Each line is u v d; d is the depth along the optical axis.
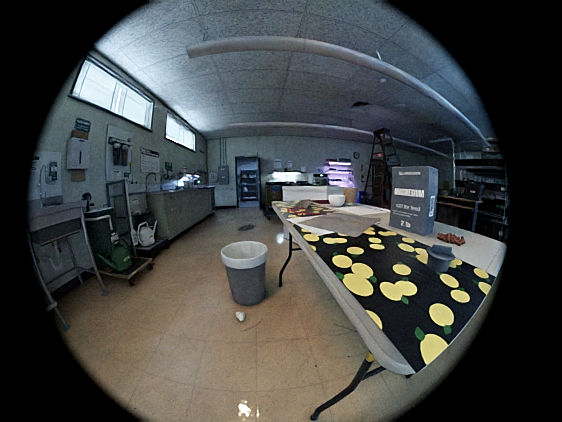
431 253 0.164
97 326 0.532
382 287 0.159
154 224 2.037
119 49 0.743
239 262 0.943
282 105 3.416
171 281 1.300
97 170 1.247
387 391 0.290
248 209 5.790
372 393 0.314
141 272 1.380
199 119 3.813
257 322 0.889
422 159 6.456
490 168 0.888
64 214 0.558
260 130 5.304
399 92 2.007
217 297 1.137
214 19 0.885
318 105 3.316
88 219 0.909
